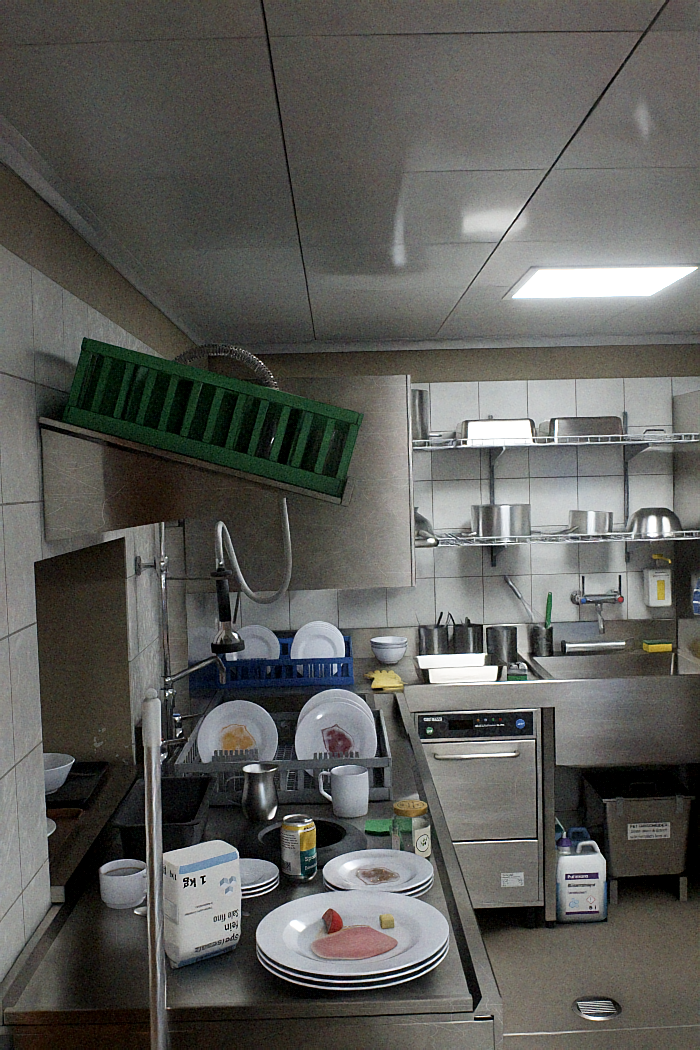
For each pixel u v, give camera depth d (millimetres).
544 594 4295
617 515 4284
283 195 2025
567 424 3963
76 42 1286
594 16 1249
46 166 1776
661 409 4265
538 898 3631
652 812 3837
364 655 4275
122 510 1780
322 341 4213
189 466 2296
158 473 1778
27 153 1695
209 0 1181
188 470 1779
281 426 1791
